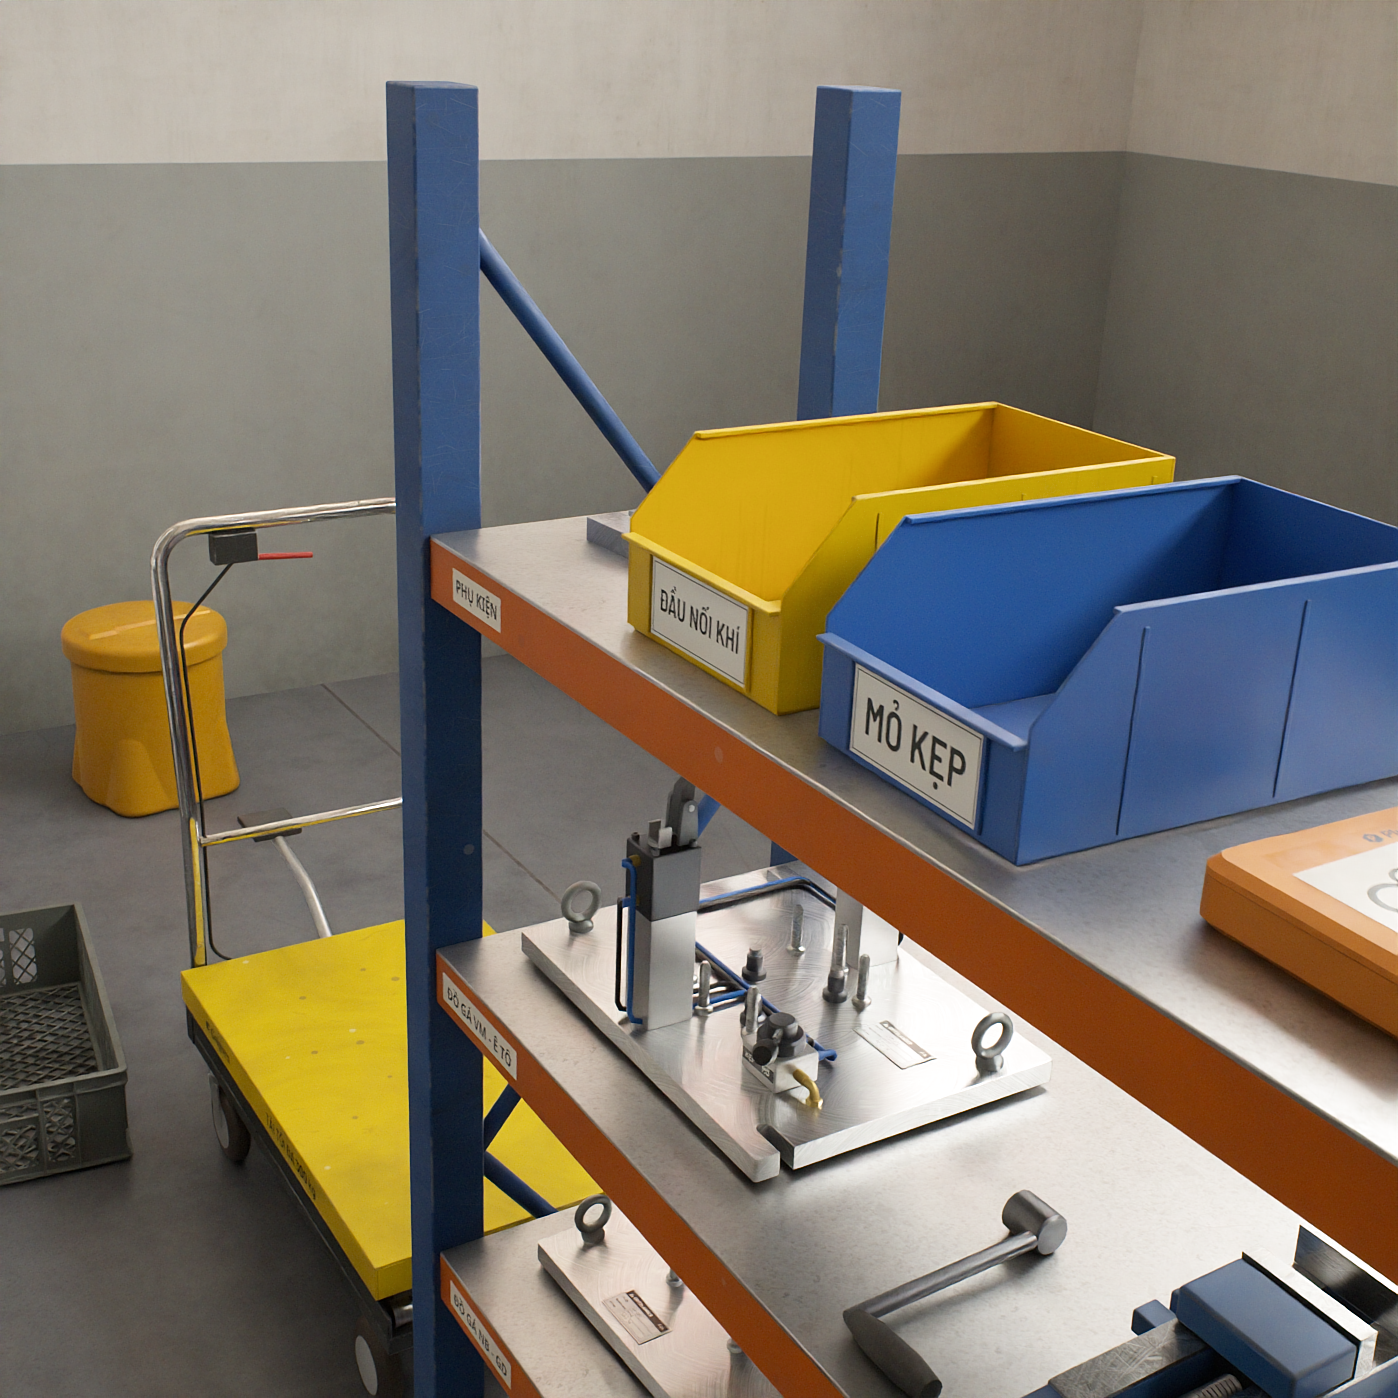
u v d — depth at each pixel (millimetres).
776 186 5114
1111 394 5956
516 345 4859
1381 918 915
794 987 1680
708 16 4833
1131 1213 1432
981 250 5568
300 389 4587
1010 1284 1347
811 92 5073
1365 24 4926
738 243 5112
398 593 1690
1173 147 5567
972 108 5375
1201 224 5520
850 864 1127
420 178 1512
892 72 5189
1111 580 1291
